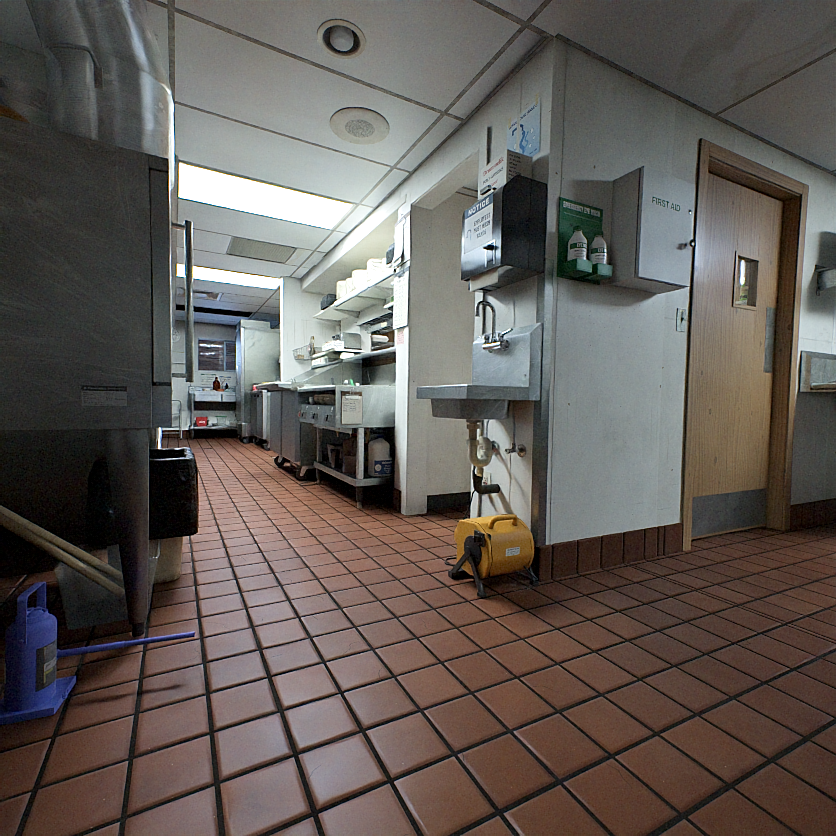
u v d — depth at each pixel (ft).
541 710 3.746
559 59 6.230
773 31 6.106
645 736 3.500
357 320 16.241
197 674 4.159
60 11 4.531
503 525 6.206
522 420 6.685
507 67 6.838
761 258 9.161
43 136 4.264
